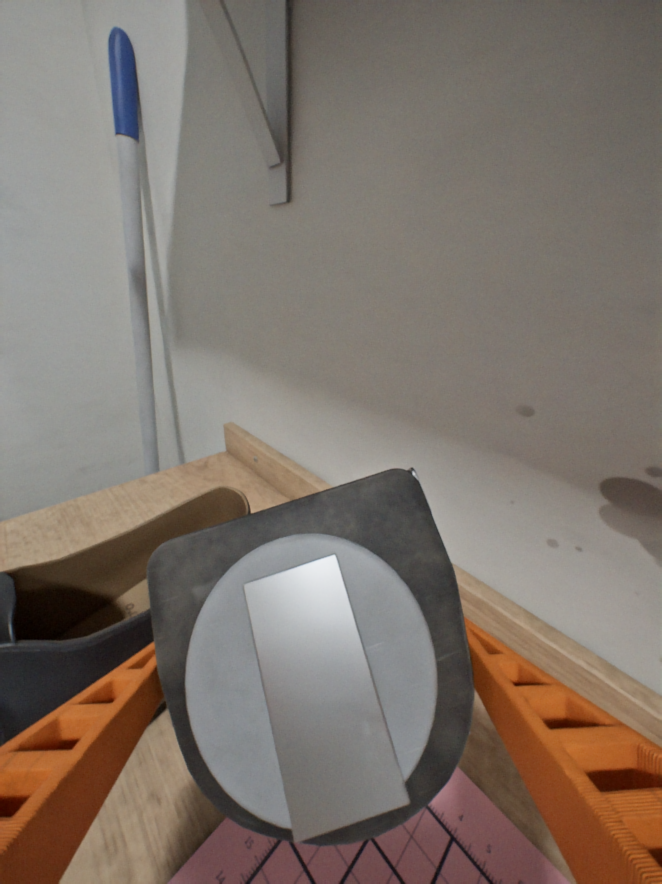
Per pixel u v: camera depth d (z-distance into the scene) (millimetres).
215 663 66
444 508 222
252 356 351
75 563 170
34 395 536
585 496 159
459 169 160
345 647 64
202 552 76
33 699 118
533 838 136
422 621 66
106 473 660
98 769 52
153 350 601
